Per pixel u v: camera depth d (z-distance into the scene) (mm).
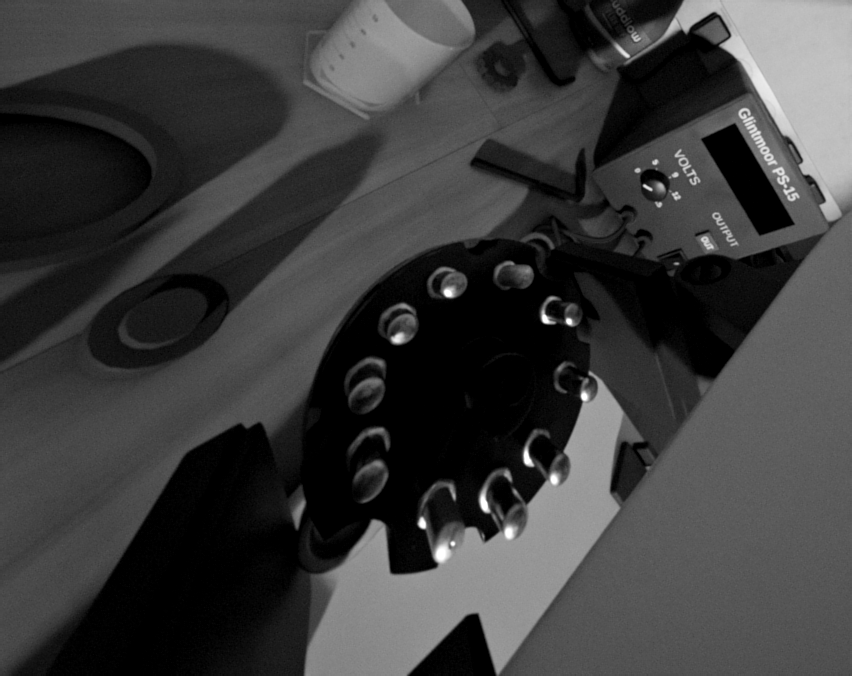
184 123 104
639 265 65
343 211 126
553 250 88
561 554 122
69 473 68
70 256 77
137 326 72
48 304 74
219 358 89
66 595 63
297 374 99
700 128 231
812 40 413
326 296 112
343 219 125
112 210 86
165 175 90
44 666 59
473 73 220
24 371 69
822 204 430
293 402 95
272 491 50
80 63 93
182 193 97
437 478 52
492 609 100
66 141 85
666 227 262
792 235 233
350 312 59
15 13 88
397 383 53
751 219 238
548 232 208
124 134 91
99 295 79
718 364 56
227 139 110
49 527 64
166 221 92
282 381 96
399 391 53
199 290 81
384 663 81
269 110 122
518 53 275
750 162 227
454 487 52
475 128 199
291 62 136
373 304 54
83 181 85
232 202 104
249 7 133
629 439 170
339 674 75
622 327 67
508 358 52
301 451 93
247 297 98
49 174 81
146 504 73
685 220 255
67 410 70
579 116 309
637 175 256
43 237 72
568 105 302
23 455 65
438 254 62
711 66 422
